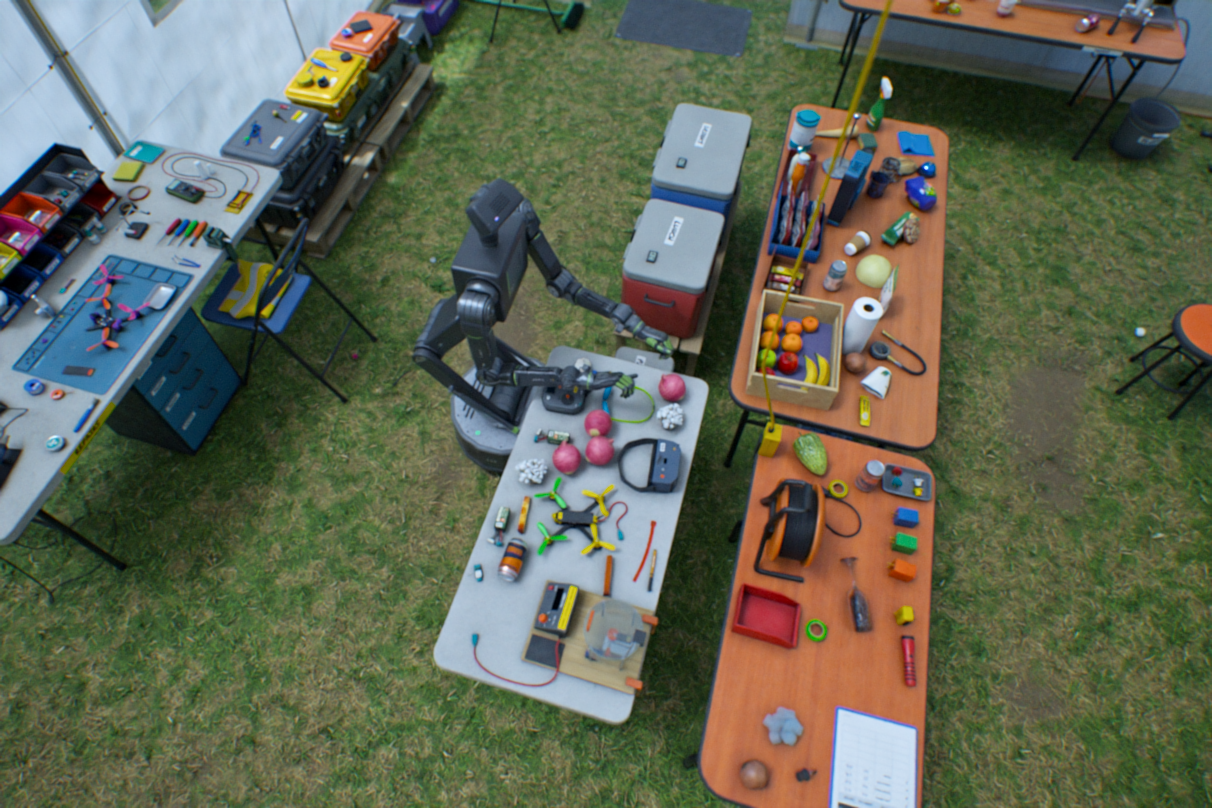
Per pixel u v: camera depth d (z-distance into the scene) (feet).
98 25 10.360
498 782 8.756
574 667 7.069
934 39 15.858
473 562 7.670
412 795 8.681
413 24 15.784
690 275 10.084
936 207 10.480
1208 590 10.020
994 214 13.783
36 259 9.745
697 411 8.656
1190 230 13.637
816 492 7.238
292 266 9.982
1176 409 11.288
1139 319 12.512
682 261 10.216
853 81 15.909
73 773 8.796
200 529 10.393
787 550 7.131
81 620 9.726
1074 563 10.215
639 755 8.914
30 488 8.102
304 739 8.998
